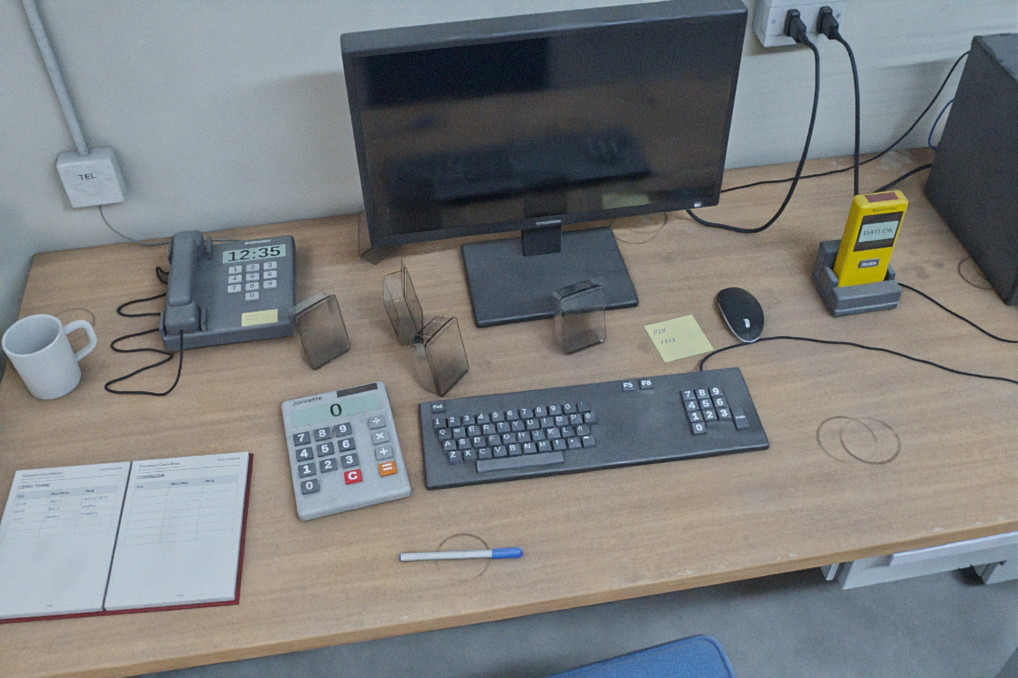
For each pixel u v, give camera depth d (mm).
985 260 1486
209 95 1448
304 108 1490
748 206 1627
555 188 1385
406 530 1206
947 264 1519
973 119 1466
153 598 1134
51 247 1589
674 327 1436
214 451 1297
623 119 1322
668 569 1160
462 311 1470
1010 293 1436
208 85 1436
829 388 1349
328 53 1433
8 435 1322
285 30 1397
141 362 1412
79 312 1487
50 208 1537
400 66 1213
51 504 1228
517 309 1450
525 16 1231
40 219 1548
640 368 1383
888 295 1424
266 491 1251
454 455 1259
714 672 1366
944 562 1304
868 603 1933
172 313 1387
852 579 1292
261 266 1498
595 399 1327
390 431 1289
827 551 1172
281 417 1335
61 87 1379
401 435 1309
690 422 1291
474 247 1548
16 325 1340
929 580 1964
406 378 1379
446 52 1210
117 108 1437
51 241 1581
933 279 1496
